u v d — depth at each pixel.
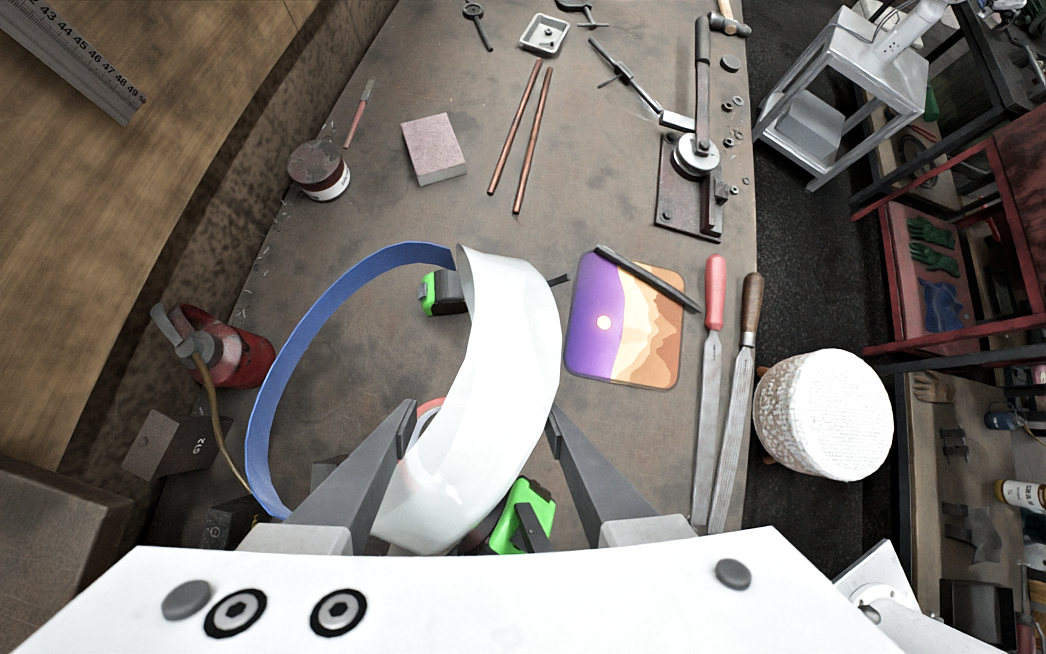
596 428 0.440
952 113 1.796
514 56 0.602
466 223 0.498
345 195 0.490
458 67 0.581
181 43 0.266
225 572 0.050
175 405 0.383
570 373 0.456
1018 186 0.995
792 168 1.756
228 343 0.345
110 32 0.214
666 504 0.422
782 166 1.749
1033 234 0.938
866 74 1.172
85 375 0.252
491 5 0.638
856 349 1.494
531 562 0.060
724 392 0.472
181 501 0.358
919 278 1.399
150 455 0.293
